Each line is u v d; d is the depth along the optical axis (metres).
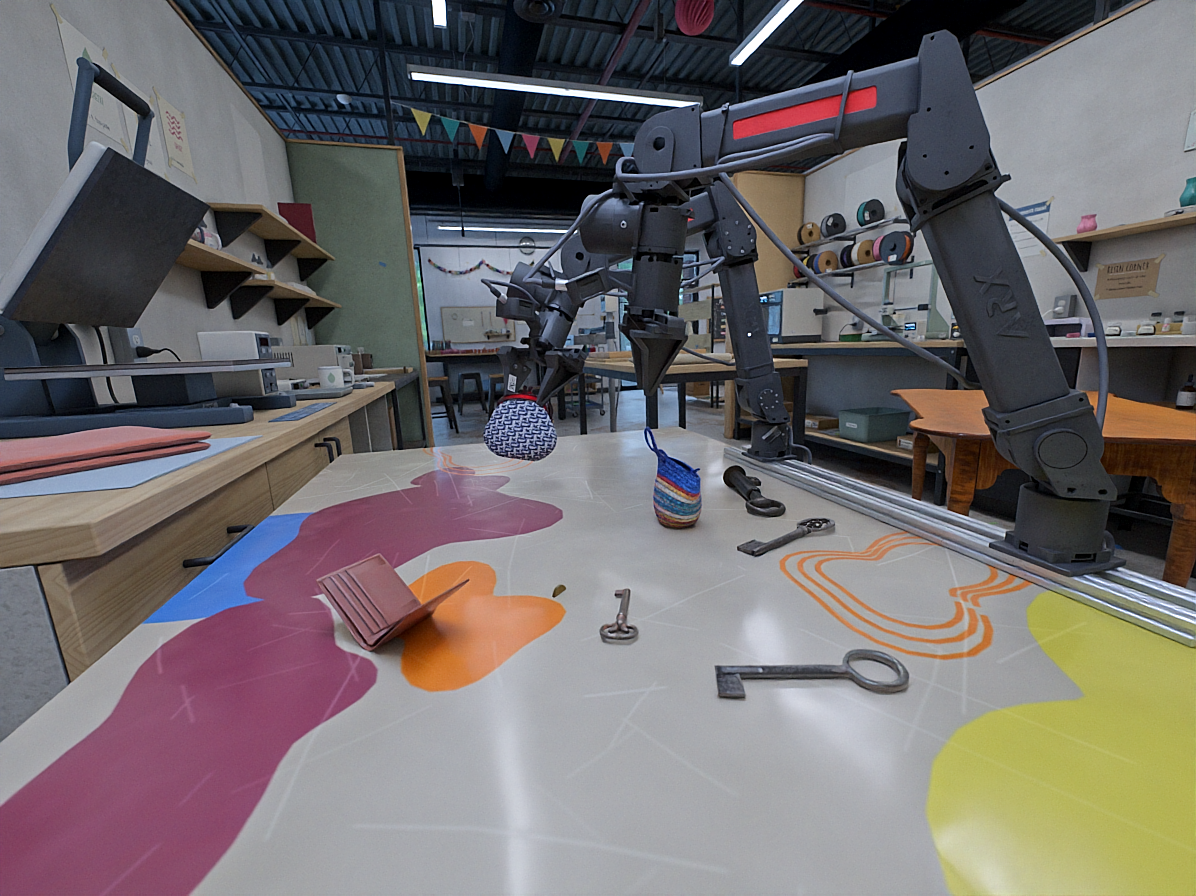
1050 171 2.734
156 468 0.651
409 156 6.598
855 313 0.468
